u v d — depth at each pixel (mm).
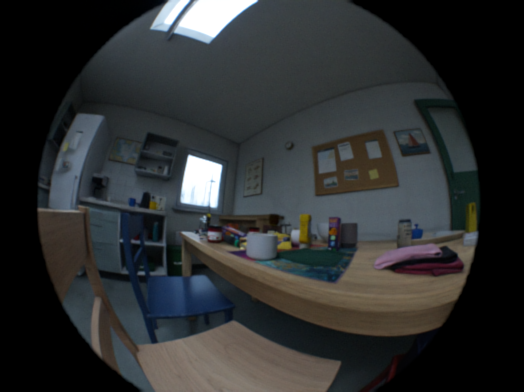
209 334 292
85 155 514
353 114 1143
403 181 756
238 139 2669
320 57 773
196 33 516
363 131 1069
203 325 711
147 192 1436
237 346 255
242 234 691
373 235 940
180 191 1974
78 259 58
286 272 254
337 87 1136
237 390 78
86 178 635
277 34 577
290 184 1740
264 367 170
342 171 1239
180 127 1946
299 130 1728
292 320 862
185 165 2046
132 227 389
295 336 647
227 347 245
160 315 307
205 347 225
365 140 1047
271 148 2096
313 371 130
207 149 2328
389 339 246
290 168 1773
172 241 1800
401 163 766
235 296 1291
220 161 2528
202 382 83
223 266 451
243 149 2702
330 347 451
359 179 1097
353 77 883
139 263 423
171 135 1841
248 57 905
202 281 733
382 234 874
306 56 810
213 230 578
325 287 172
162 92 1204
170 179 1851
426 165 536
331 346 458
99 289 97
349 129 1195
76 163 420
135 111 1303
